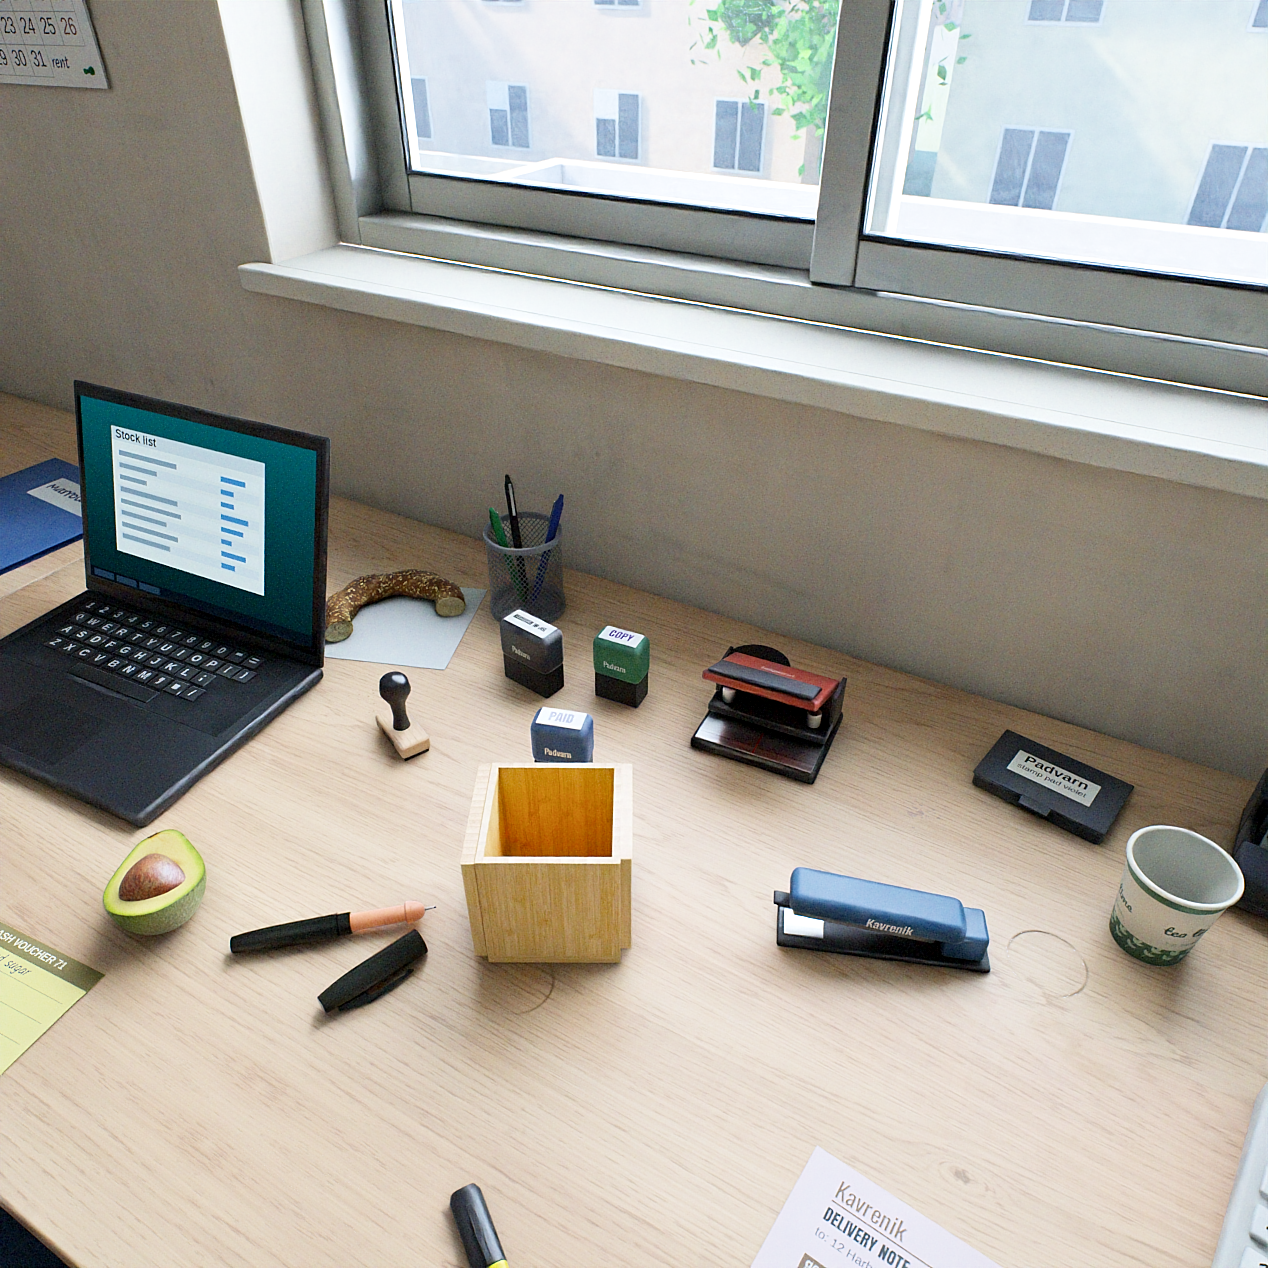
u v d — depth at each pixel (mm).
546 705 897
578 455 1027
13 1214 538
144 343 1308
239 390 1258
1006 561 846
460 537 1156
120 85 1080
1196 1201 541
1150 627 812
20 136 1212
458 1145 565
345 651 964
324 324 1116
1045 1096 591
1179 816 785
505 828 712
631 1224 530
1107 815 763
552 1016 634
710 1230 528
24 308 1409
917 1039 622
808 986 653
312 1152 561
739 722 860
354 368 1129
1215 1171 555
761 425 897
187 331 1248
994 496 820
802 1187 545
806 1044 618
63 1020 630
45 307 1381
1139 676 840
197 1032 623
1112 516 779
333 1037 621
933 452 827
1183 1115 582
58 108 1151
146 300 1257
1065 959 672
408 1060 608
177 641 950
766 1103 586
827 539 926
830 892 655
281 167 1077
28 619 1009
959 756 843
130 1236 524
